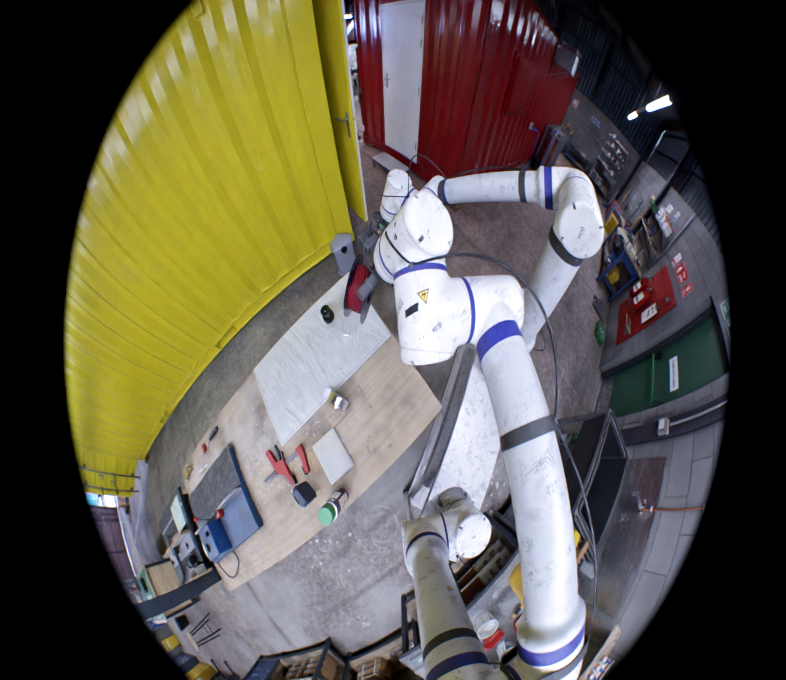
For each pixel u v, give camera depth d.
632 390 1.020
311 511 0.692
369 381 0.873
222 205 0.896
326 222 1.738
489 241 2.291
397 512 1.435
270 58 0.440
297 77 0.644
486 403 0.936
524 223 2.465
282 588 1.087
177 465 1.307
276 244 1.515
